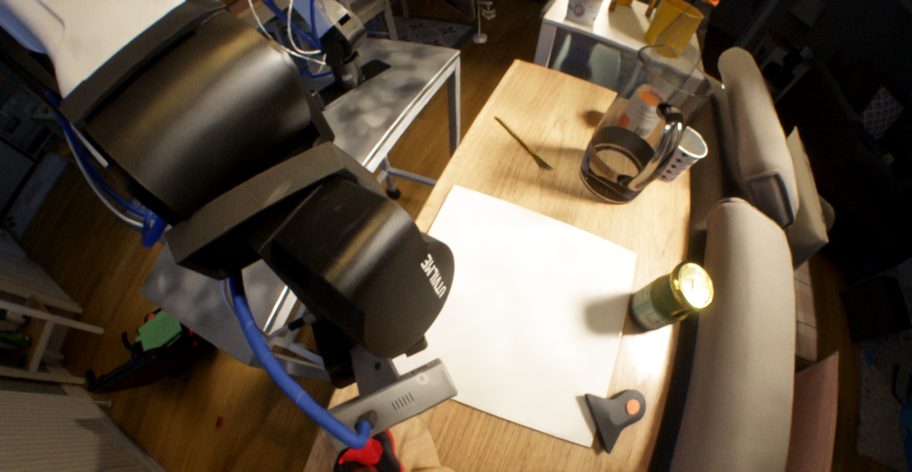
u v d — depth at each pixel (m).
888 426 1.150
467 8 0.346
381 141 0.493
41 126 1.335
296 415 1.071
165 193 0.067
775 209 0.375
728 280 0.338
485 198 0.416
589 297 0.386
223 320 0.395
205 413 1.037
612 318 0.381
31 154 1.395
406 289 0.115
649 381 0.367
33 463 0.398
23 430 0.445
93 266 1.166
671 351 0.379
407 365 0.353
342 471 0.249
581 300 0.385
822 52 1.339
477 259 0.391
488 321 0.371
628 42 0.463
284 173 0.092
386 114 0.511
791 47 1.367
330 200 0.098
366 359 0.193
